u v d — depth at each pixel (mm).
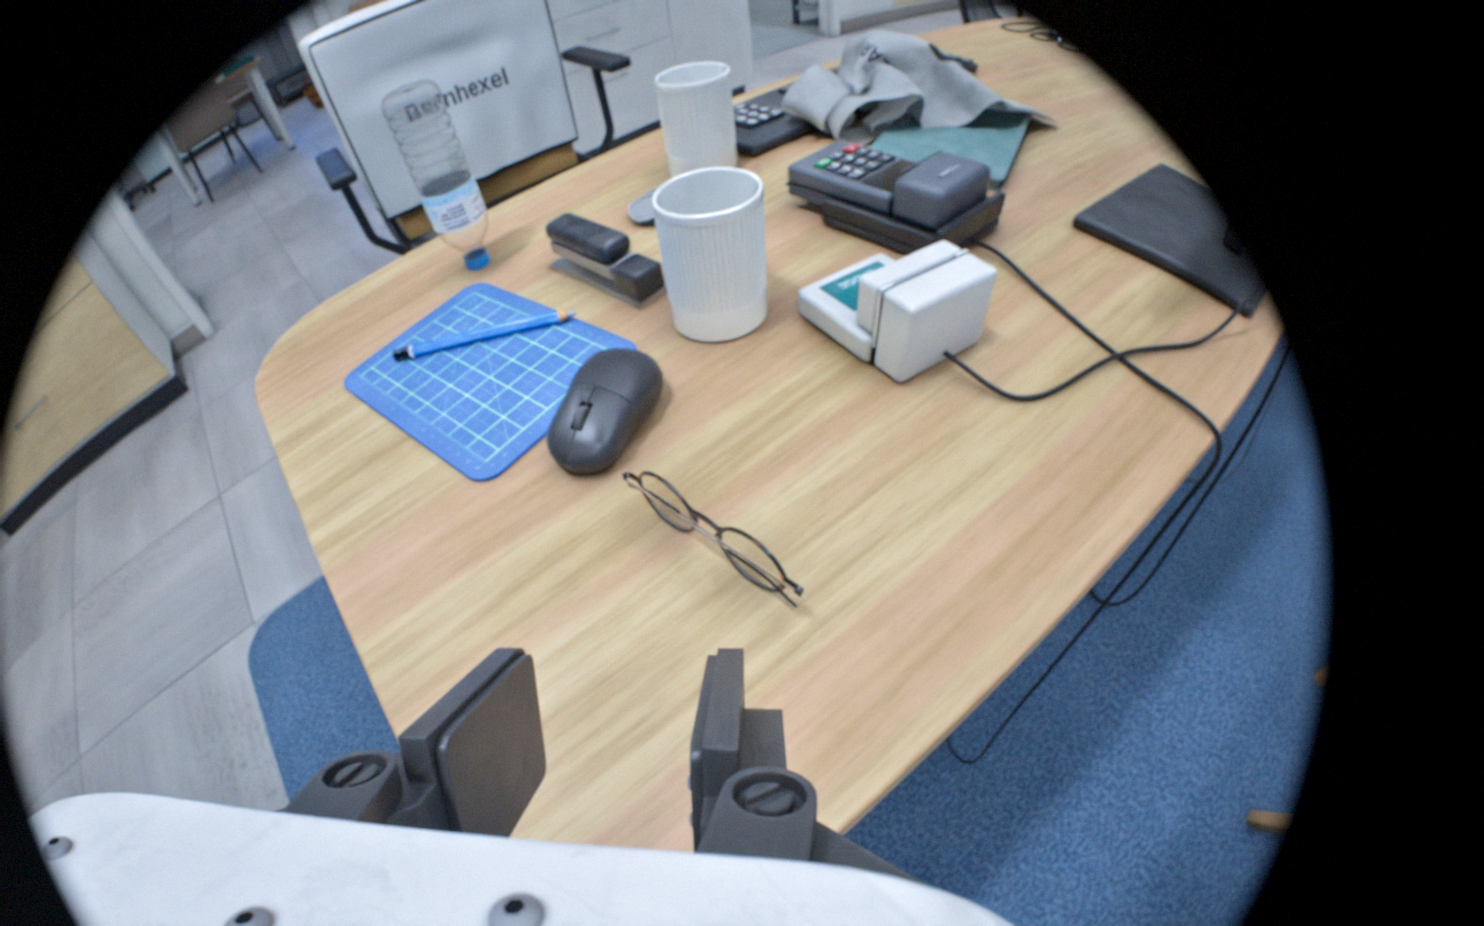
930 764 954
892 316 368
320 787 78
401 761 95
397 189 1097
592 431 387
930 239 451
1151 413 353
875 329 390
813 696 296
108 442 2002
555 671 329
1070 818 866
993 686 292
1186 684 932
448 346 511
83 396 1802
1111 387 370
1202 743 876
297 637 1330
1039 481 340
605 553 367
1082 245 460
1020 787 907
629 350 421
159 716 1280
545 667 331
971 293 364
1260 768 827
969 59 702
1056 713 956
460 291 571
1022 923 804
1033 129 596
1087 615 1035
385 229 2519
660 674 317
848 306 419
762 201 391
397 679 344
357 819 71
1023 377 387
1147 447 340
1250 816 788
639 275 479
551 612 351
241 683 1288
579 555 370
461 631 355
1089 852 834
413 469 442
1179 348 377
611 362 406
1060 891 815
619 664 324
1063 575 306
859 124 650
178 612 1451
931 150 559
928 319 362
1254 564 1015
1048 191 515
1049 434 358
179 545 1597
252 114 5044
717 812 70
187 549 1580
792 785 76
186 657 1362
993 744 951
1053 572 308
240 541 1550
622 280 492
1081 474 338
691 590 342
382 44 907
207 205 3593
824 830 73
